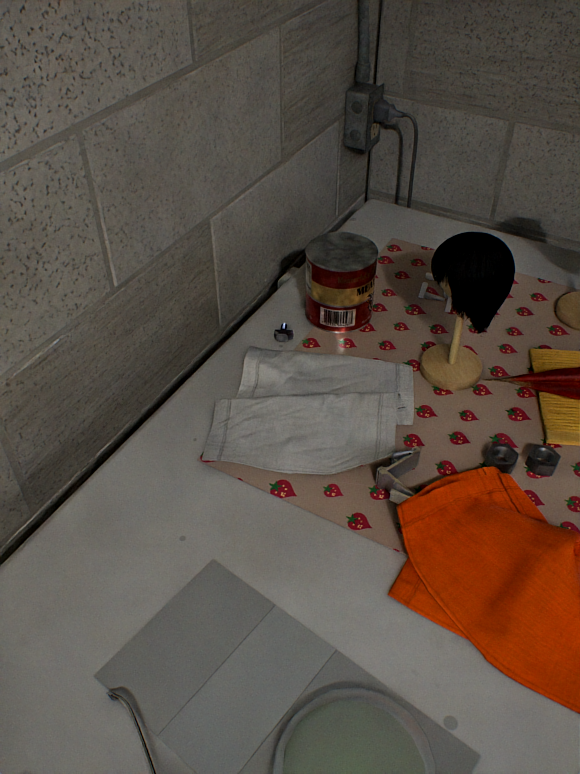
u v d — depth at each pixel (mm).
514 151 1265
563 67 1142
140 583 673
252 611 651
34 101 657
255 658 618
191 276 994
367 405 820
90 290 816
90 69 703
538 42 1139
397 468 751
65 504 744
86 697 594
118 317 880
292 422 805
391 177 1420
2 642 630
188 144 884
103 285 833
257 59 954
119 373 922
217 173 962
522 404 845
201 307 1046
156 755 559
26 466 823
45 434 833
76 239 767
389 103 1328
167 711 585
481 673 606
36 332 762
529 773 548
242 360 911
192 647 625
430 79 1262
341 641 628
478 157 1304
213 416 837
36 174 688
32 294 738
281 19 977
